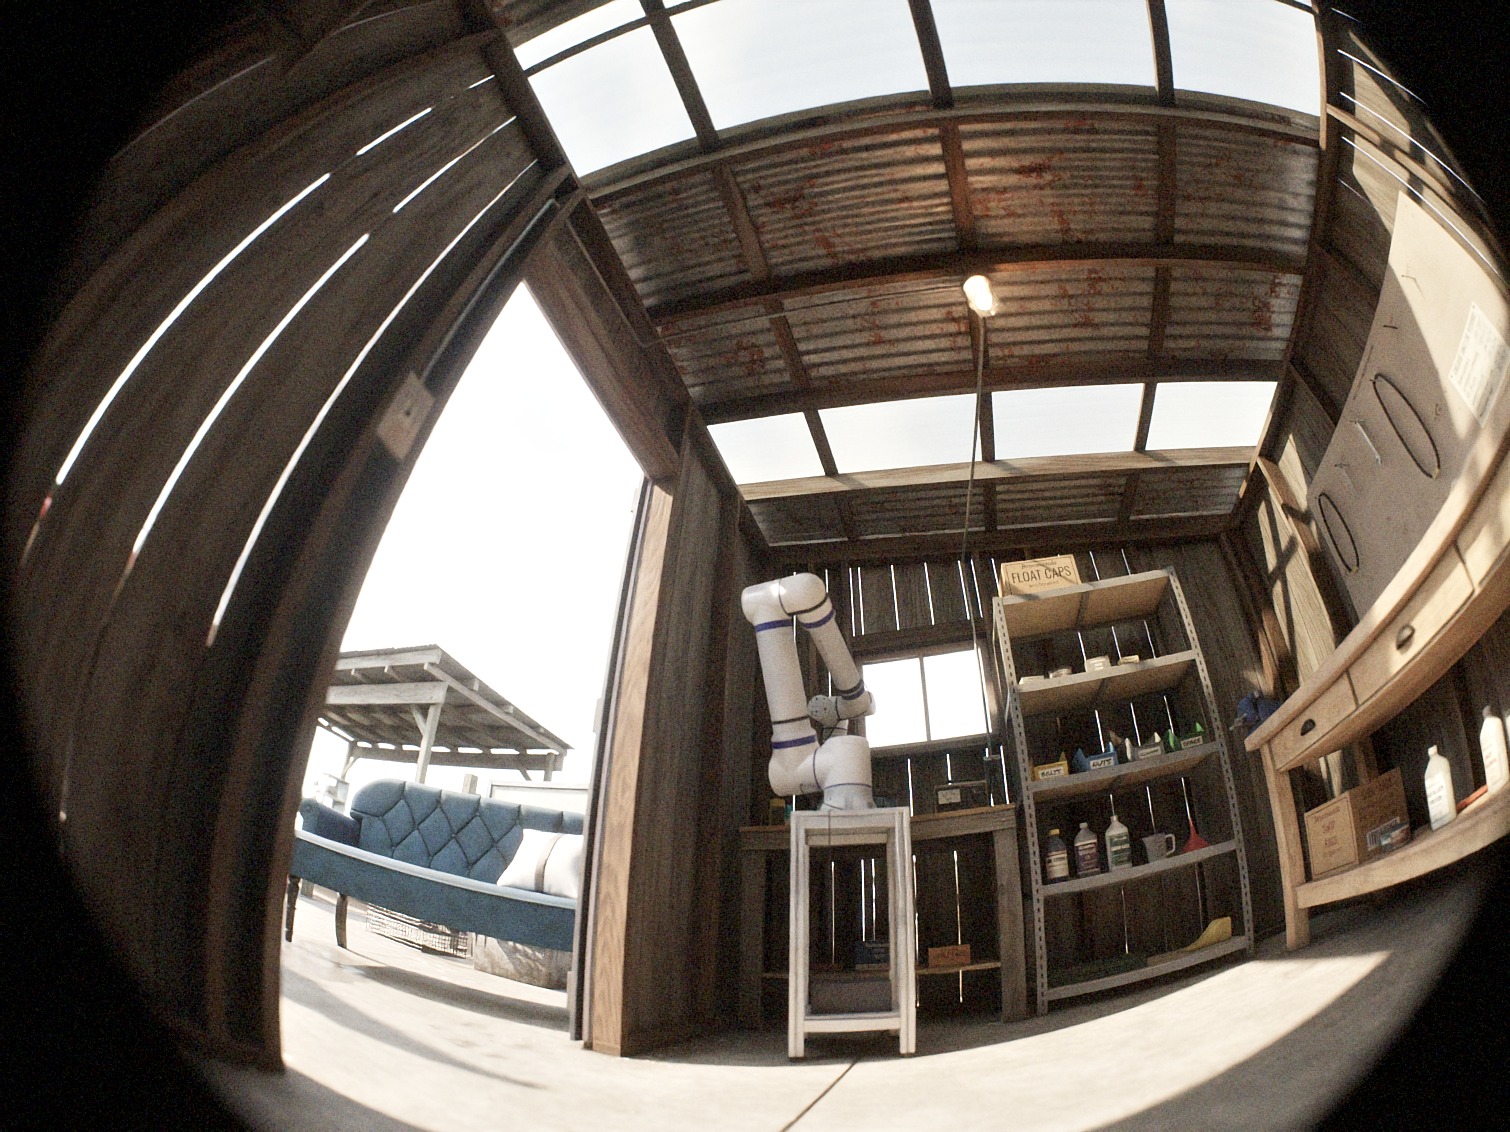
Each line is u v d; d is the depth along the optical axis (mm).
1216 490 2877
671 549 2441
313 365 868
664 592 2314
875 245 2104
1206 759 2118
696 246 2185
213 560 640
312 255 836
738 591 3179
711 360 2685
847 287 2126
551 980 2375
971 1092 857
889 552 3461
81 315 300
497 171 1460
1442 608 716
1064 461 2806
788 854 2595
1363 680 1061
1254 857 1968
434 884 1615
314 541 785
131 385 467
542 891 1901
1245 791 2165
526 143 1610
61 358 305
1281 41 912
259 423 745
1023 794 2128
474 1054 911
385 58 910
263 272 720
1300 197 1424
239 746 573
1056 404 2614
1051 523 3346
